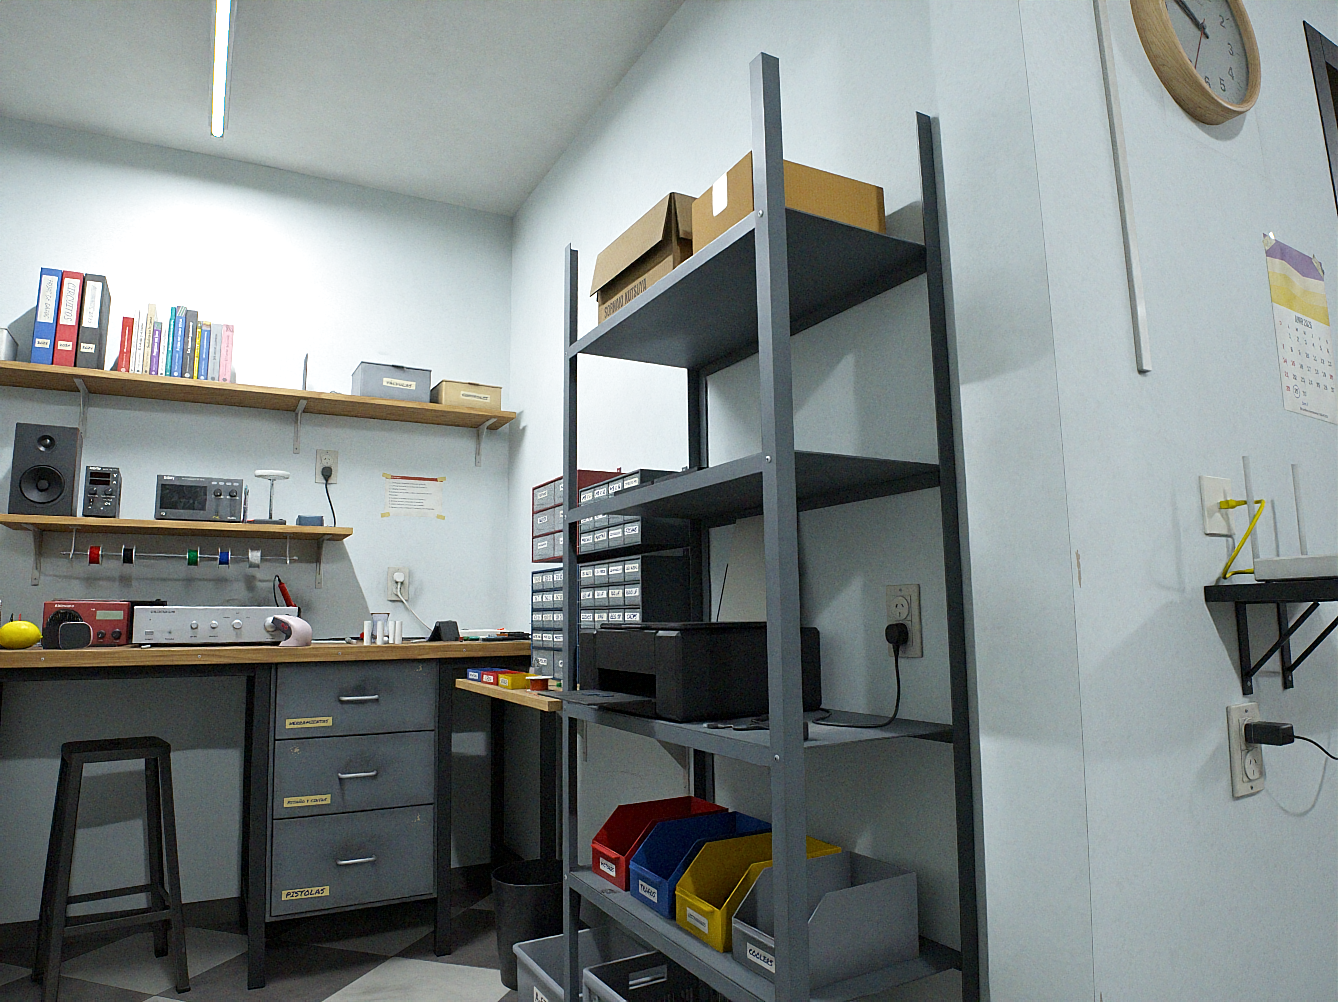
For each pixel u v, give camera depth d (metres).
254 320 2.918
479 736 3.121
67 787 2.045
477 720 3.126
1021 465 1.038
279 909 2.187
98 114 2.626
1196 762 1.047
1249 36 1.325
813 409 1.651
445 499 3.174
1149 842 0.980
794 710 1.114
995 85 1.099
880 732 1.232
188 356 2.610
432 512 3.142
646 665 1.476
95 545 2.598
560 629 2.338
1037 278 1.030
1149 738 1.003
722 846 1.456
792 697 1.115
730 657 1.426
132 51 2.332
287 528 2.643
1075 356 1.023
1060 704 0.969
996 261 1.087
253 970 2.149
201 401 2.775
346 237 3.111
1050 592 0.991
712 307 1.620
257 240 2.954
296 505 2.912
